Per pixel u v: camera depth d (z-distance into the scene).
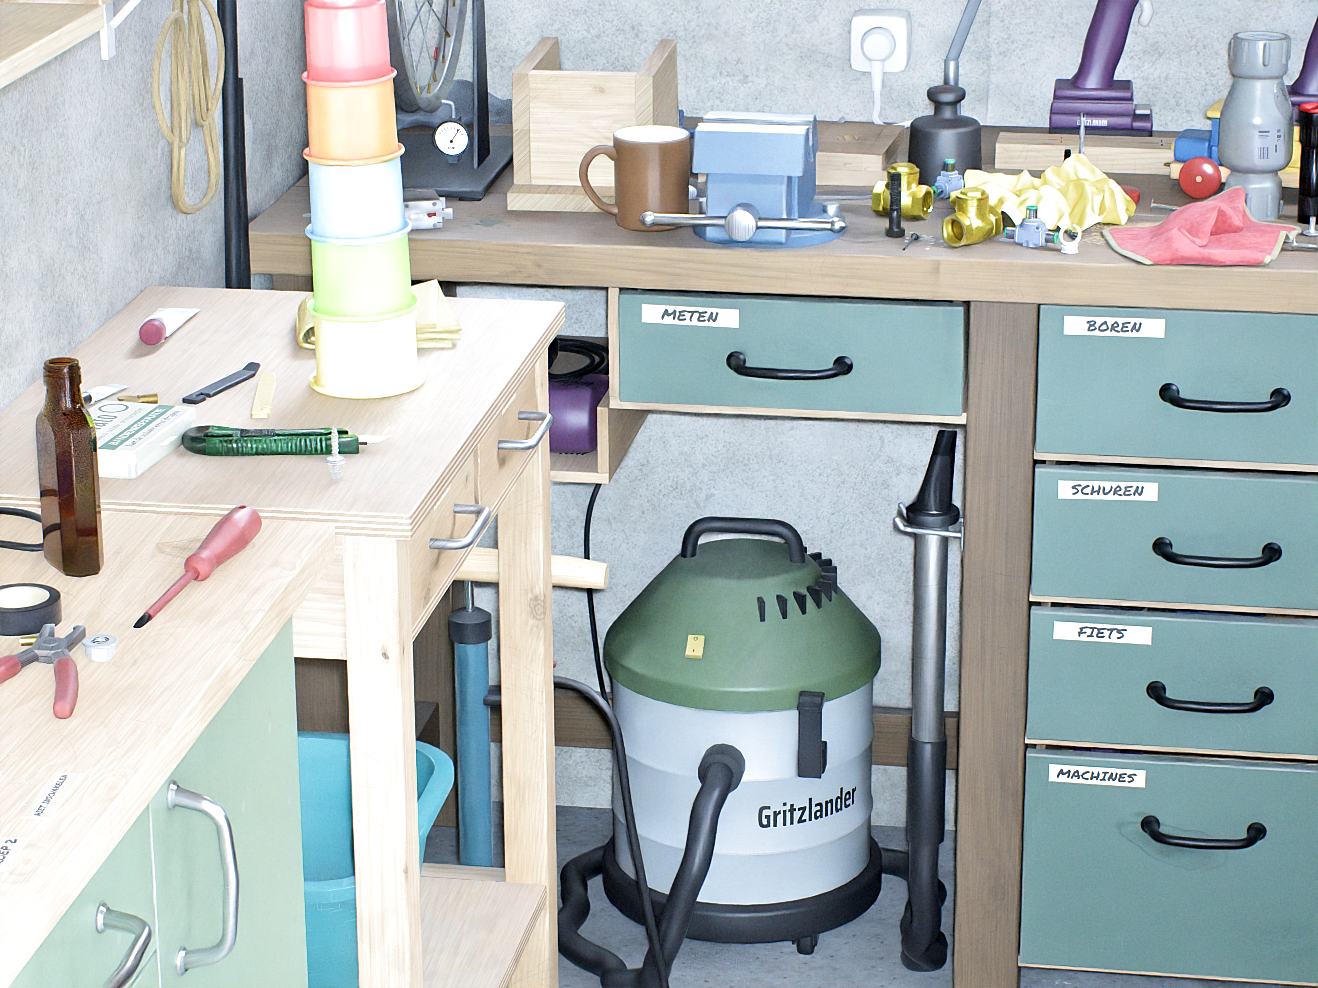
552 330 3.195
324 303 2.942
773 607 3.801
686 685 3.775
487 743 3.474
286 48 3.771
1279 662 3.500
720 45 4.003
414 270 3.496
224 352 3.091
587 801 4.342
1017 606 3.552
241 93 3.420
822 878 3.875
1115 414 3.445
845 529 4.169
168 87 3.356
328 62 2.872
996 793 3.623
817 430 4.134
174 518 2.652
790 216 3.356
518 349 3.095
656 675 3.795
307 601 2.724
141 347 3.108
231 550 2.540
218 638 2.404
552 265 3.470
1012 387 3.478
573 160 3.613
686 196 3.509
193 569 2.502
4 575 2.531
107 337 3.140
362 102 2.880
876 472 4.139
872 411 3.487
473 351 3.090
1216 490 3.453
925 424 4.109
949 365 3.458
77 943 2.183
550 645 3.339
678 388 3.513
